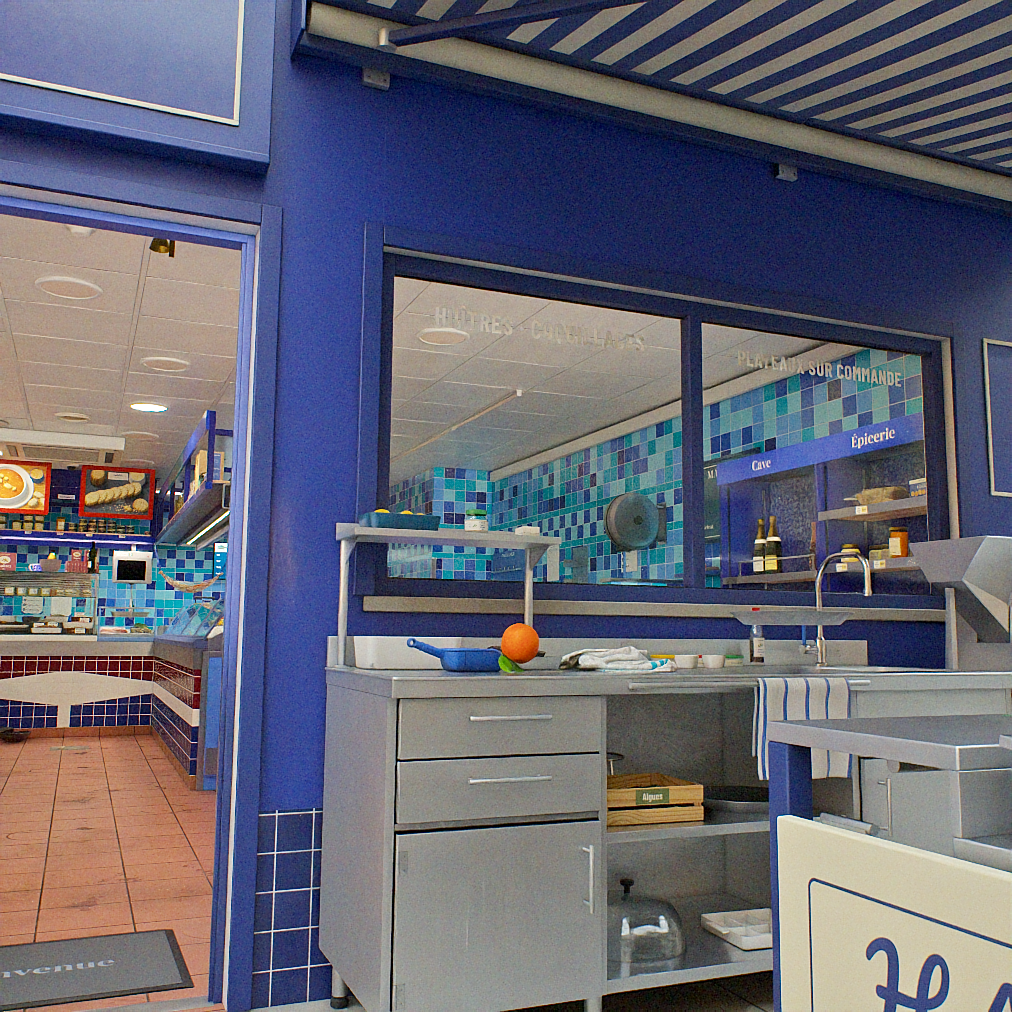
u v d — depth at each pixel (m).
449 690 2.246
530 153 3.234
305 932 2.692
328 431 2.871
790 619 2.757
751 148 3.495
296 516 2.808
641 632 3.195
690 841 3.162
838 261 3.691
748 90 3.301
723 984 2.839
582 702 2.394
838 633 3.499
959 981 0.938
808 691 2.551
